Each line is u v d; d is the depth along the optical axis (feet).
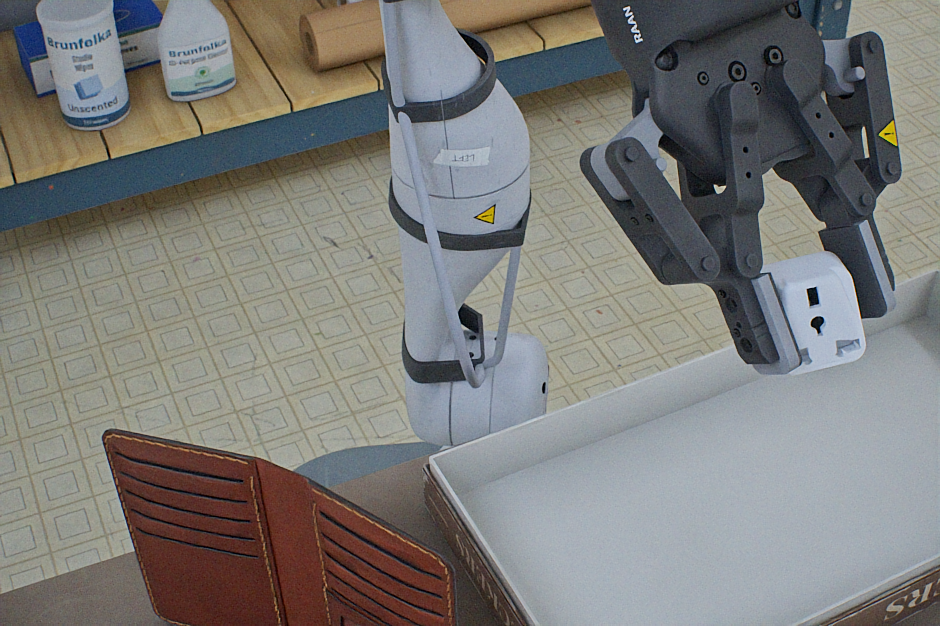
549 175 7.562
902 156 7.684
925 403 2.841
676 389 2.790
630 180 1.527
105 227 7.255
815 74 1.662
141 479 2.171
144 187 6.622
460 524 2.479
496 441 2.627
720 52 1.597
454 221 2.934
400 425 6.127
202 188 7.510
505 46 7.030
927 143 7.783
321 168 7.637
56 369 6.419
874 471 2.699
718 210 1.608
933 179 7.514
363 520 2.007
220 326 6.642
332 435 6.084
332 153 7.747
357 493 2.694
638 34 1.560
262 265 6.994
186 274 6.946
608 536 2.585
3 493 5.823
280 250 7.086
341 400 6.250
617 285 6.846
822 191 1.736
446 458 2.589
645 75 1.577
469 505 2.648
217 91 6.689
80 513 5.739
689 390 2.812
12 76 6.899
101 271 6.973
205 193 7.474
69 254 7.083
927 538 2.565
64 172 6.379
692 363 2.762
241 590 2.304
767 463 2.720
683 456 2.738
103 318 6.695
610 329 6.598
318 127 6.847
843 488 2.666
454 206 2.906
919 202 7.352
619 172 1.532
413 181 2.744
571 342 6.531
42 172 6.291
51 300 6.803
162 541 2.270
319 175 7.587
